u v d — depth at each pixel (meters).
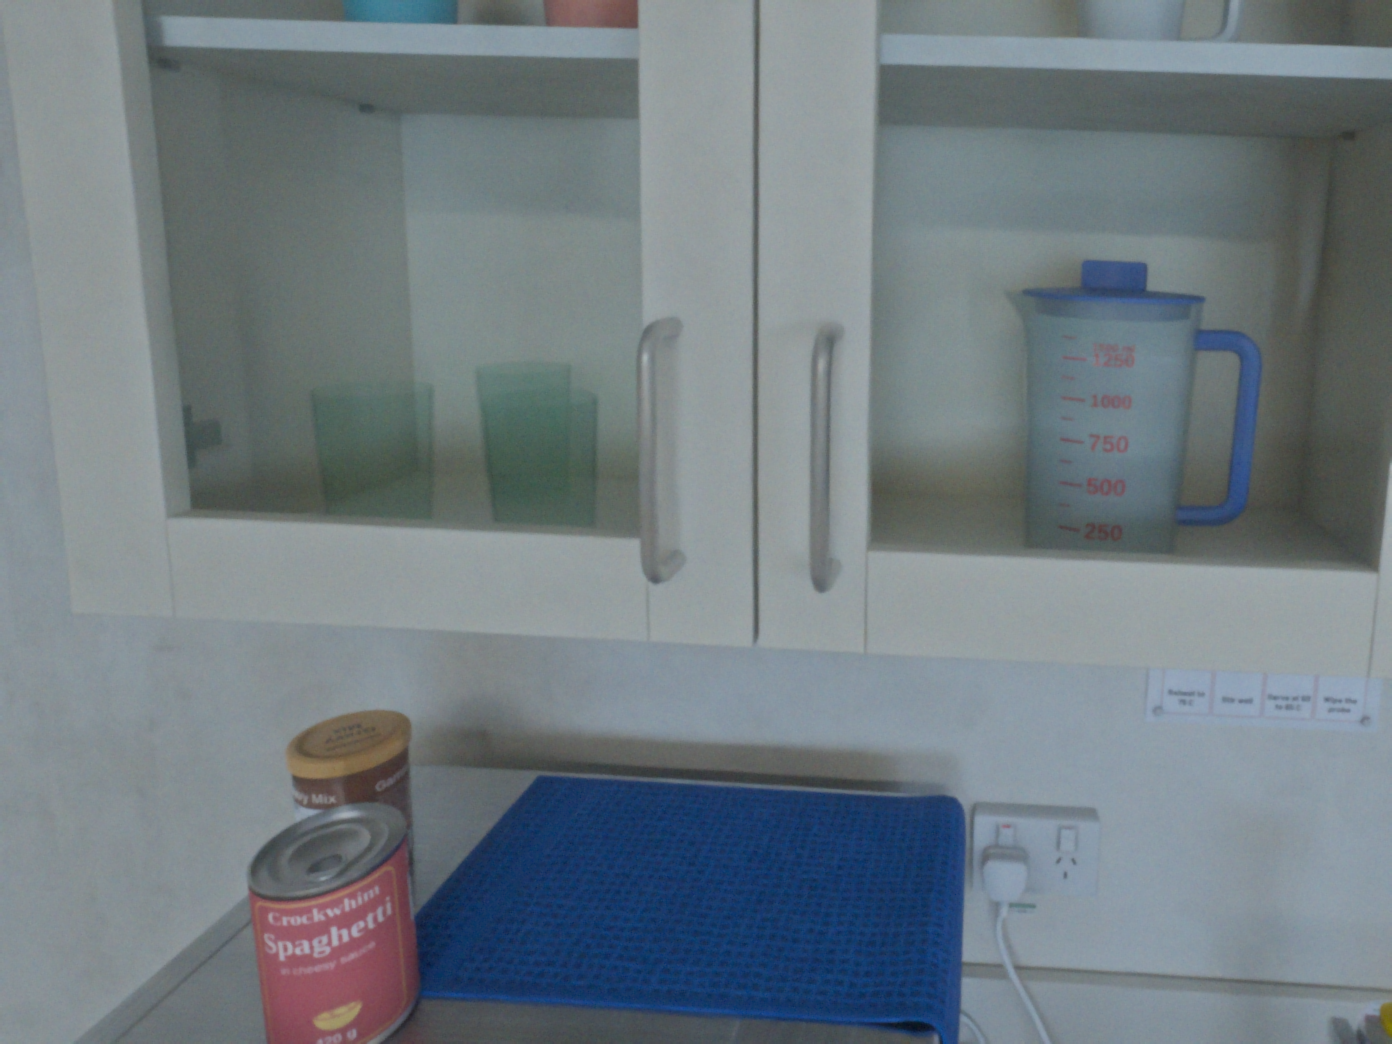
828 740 0.861
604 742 0.871
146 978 0.927
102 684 0.883
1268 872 0.863
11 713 0.891
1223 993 0.860
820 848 0.702
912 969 0.583
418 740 0.878
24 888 0.918
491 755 0.878
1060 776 0.857
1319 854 0.858
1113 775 0.855
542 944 0.597
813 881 0.666
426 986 0.562
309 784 0.619
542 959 0.585
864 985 0.573
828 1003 0.559
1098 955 0.882
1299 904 0.866
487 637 0.860
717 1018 0.548
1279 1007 0.858
